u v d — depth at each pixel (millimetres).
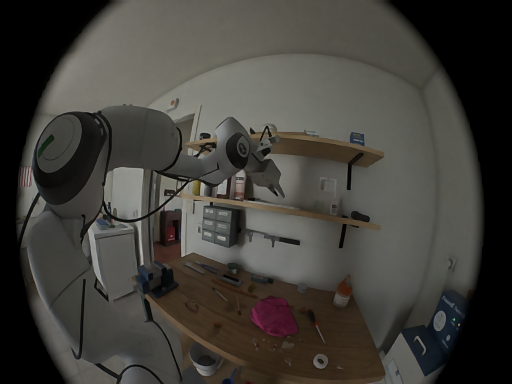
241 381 664
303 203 815
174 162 257
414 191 500
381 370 181
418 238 494
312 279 814
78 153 59
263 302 633
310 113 748
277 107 822
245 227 959
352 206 704
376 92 529
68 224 77
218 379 653
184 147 3566
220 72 963
